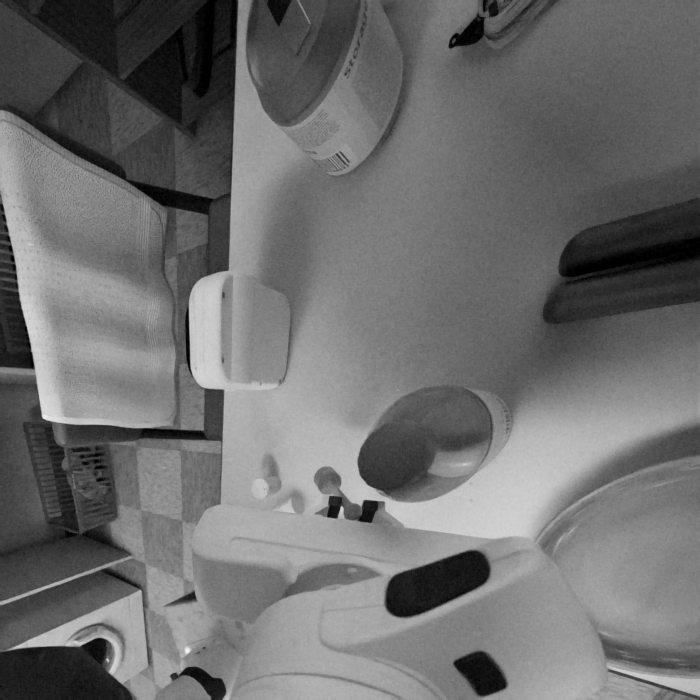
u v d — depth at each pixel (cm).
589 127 21.2
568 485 27.3
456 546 20.1
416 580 12.5
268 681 13.0
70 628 177.9
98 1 75.3
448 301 27.9
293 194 32.1
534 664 11.3
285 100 21.8
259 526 22.8
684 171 19.8
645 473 22.9
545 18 20.9
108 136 117.7
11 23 102.5
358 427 35.6
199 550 20.4
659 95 19.5
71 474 166.7
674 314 21.6
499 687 11.9
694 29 18.2
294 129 23.6
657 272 19.7
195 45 82.6
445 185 25.8
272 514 23.7
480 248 25.8
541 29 21.1
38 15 69.5
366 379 33.6
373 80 22.6
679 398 22.6
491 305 26.5
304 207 31.9
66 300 51.9
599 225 20.5
